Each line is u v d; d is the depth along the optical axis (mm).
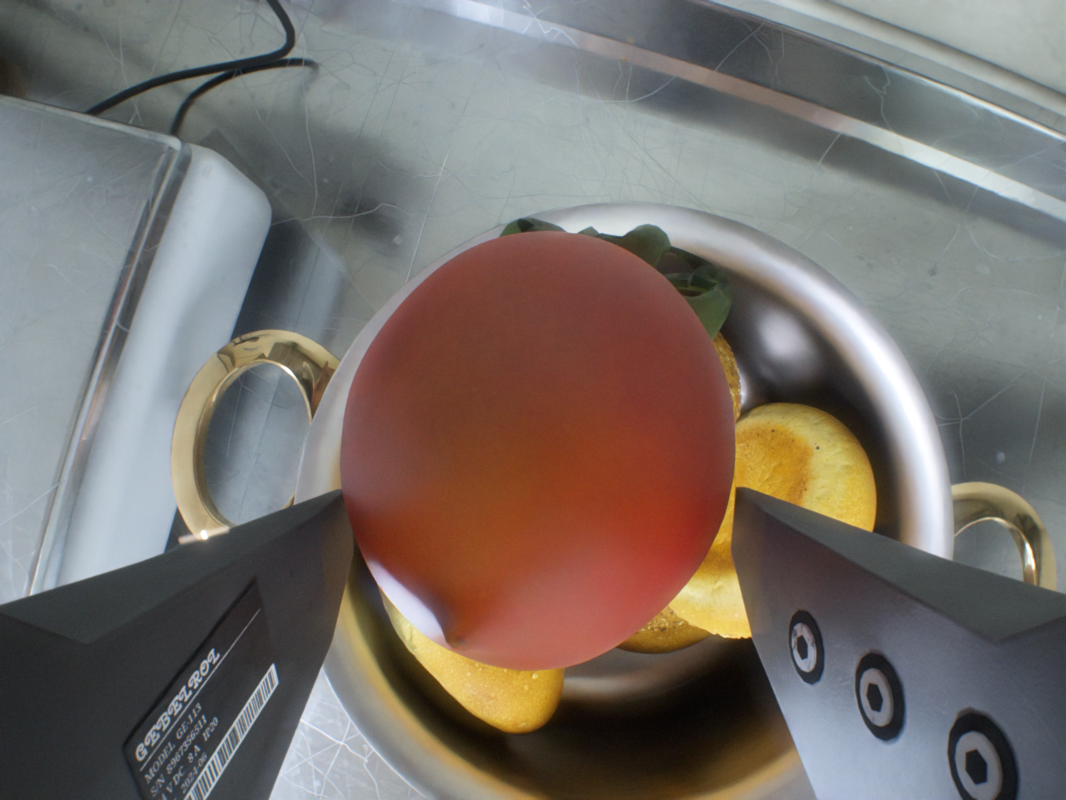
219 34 314
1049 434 297
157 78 298
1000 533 295
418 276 207
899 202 303
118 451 235
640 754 248
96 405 218
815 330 217
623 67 309
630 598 85
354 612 214
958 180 303
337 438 209
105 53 315
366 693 205
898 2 242
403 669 232
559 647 86
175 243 235
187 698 65
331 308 306
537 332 86
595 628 86
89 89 314
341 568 104
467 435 81
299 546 88
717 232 207
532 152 308
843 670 75
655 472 83
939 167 303
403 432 85
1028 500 296
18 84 316
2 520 212
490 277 94
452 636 79
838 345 213
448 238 307
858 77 270
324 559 96
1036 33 227
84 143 218
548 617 82
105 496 235
